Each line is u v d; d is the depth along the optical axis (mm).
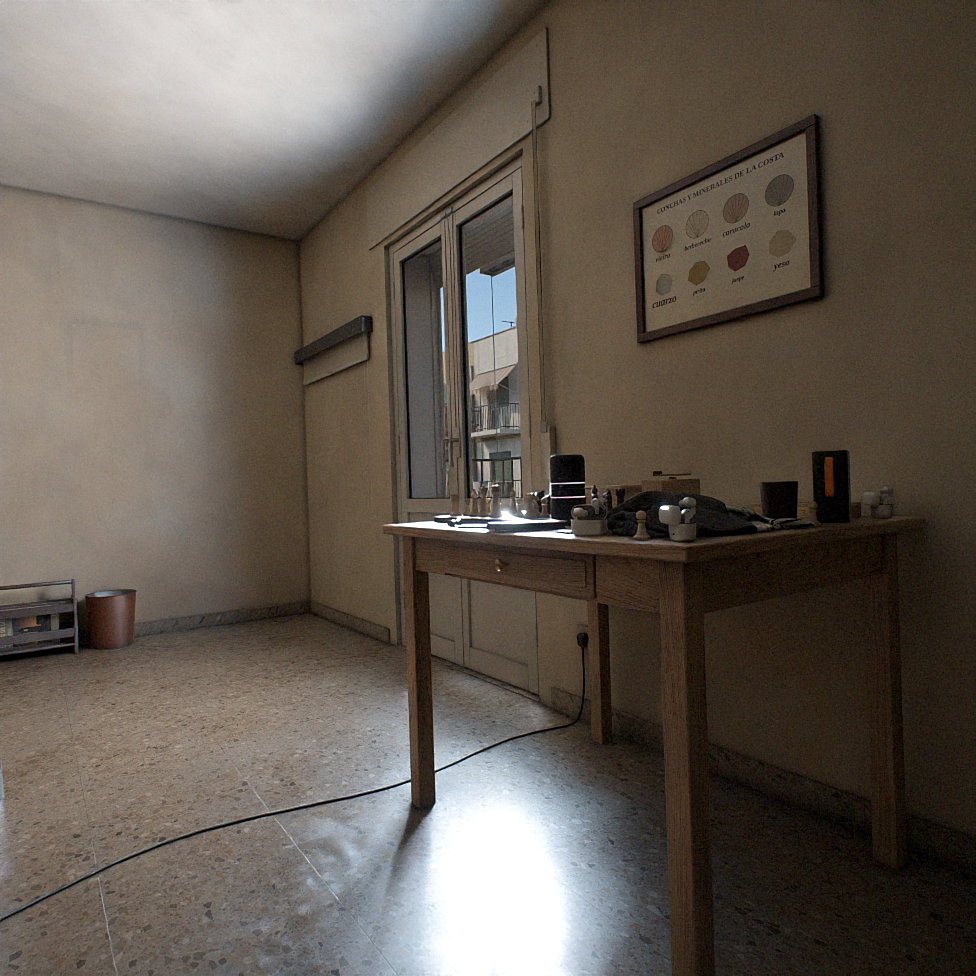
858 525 1245
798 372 1652
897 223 1456
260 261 4430
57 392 3758
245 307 4368
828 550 1274
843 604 1576
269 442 4442
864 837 1523
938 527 1407
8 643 3396
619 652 2182
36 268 3712
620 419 2150
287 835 1615
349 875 1439
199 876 1454
